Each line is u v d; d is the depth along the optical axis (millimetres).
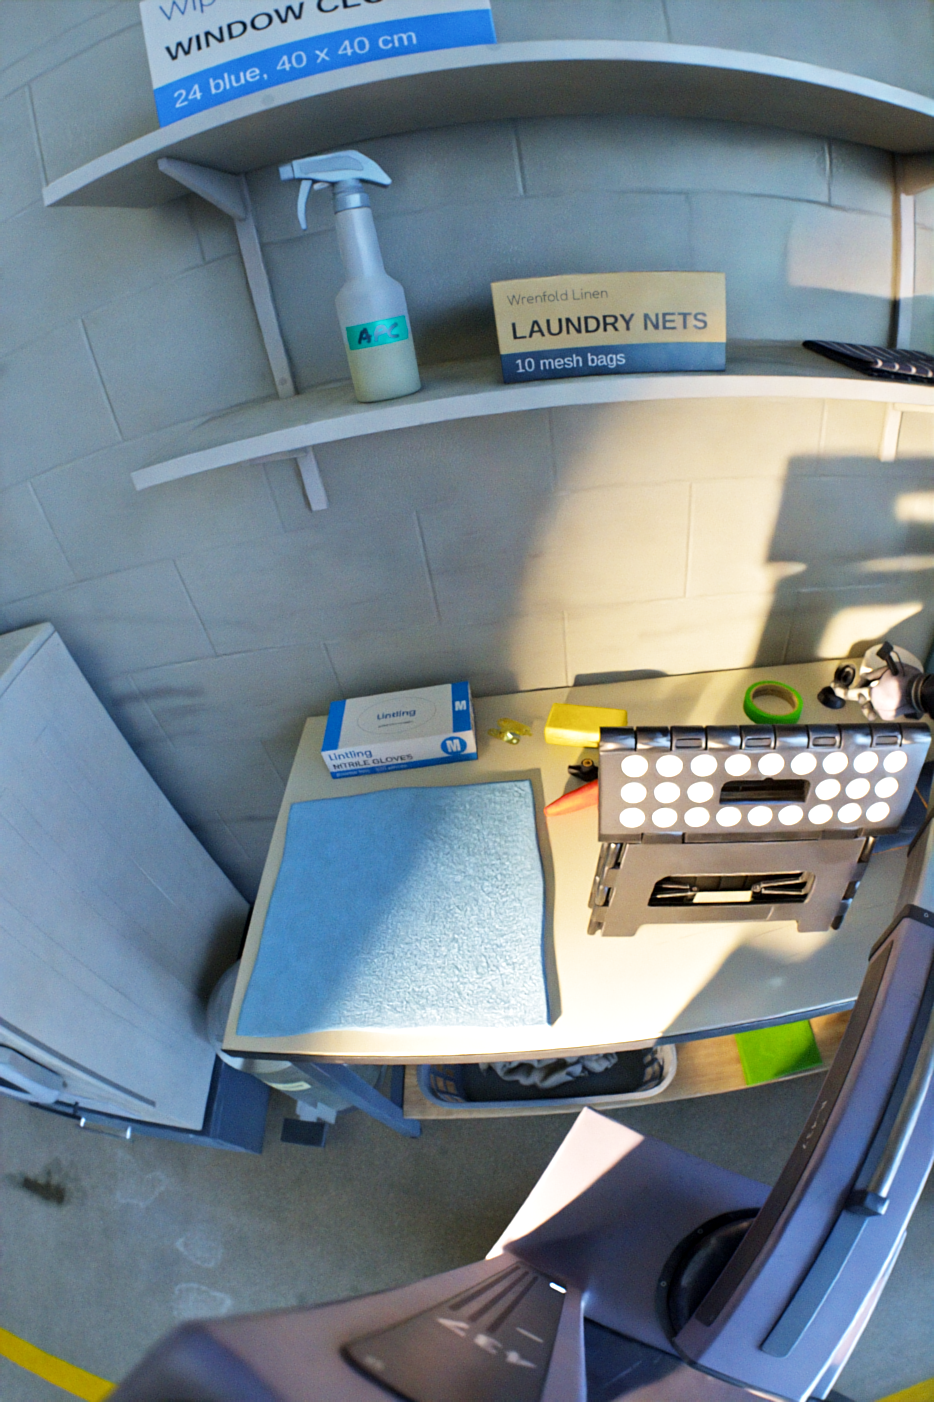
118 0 257
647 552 868
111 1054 826
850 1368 598
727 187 505
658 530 843
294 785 946
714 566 883
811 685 957
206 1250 993
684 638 977
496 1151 1173
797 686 960
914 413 685
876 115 302
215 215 519
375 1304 117
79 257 520
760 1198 392
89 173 308
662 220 545
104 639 948
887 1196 266
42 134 373
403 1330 104
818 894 576
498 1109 1101
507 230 562
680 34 358
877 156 432
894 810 471
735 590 912
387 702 970
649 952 658
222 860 1415
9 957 663
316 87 292
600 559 877
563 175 512
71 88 336
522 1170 1132
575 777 881
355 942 716
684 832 533
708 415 720
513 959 673
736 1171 1045
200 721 1089
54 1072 757
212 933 1247
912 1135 292
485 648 988
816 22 304
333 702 990
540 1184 440
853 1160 293
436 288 611
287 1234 1038
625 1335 319
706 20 336
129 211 492
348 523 830
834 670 977
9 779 728
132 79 354
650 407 717
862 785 462
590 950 672
